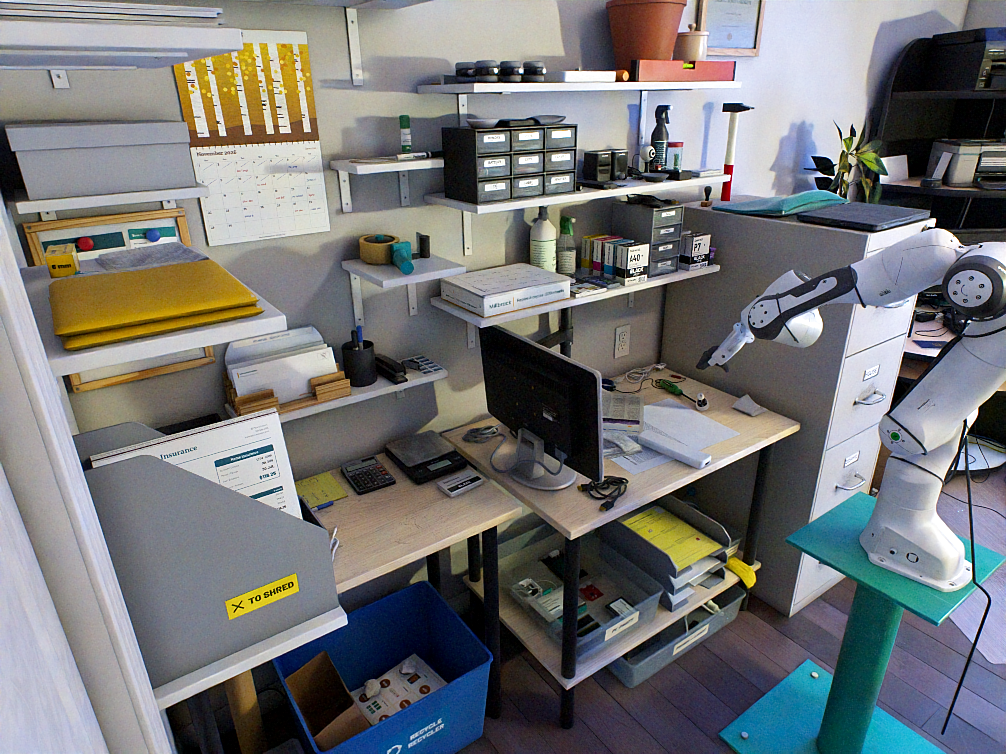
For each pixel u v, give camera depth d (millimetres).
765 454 2043
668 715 1918
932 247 1243
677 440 1913
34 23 527
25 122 1207
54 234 1280
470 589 2170
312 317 1646
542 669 2078
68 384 1384
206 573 790
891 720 1877
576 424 1535
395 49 1551
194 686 807
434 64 1617
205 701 1330
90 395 1414
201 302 685
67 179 1100
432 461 1781
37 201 1078
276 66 1412
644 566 2075
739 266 2082
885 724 1865
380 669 2017
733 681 2024
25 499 553
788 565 2208
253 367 1524
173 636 792
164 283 754
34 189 1079
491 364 1741
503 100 1758
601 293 1839
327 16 1443
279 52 1407
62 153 1085
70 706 542
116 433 772
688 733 1863
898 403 1327
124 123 1141
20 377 523
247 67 1381
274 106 1435
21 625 434
